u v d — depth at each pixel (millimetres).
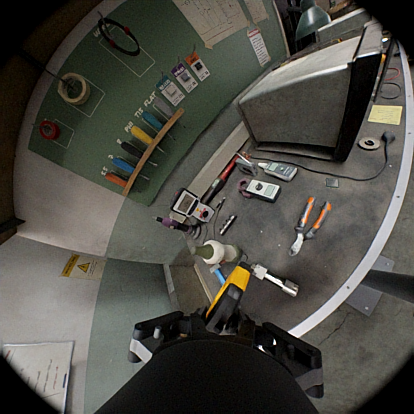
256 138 403
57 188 229
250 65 313
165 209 586
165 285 1752
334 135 152
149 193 476
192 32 155
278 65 220
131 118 276
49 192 211
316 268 163
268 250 266
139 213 511
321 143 200
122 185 353
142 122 304
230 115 467
